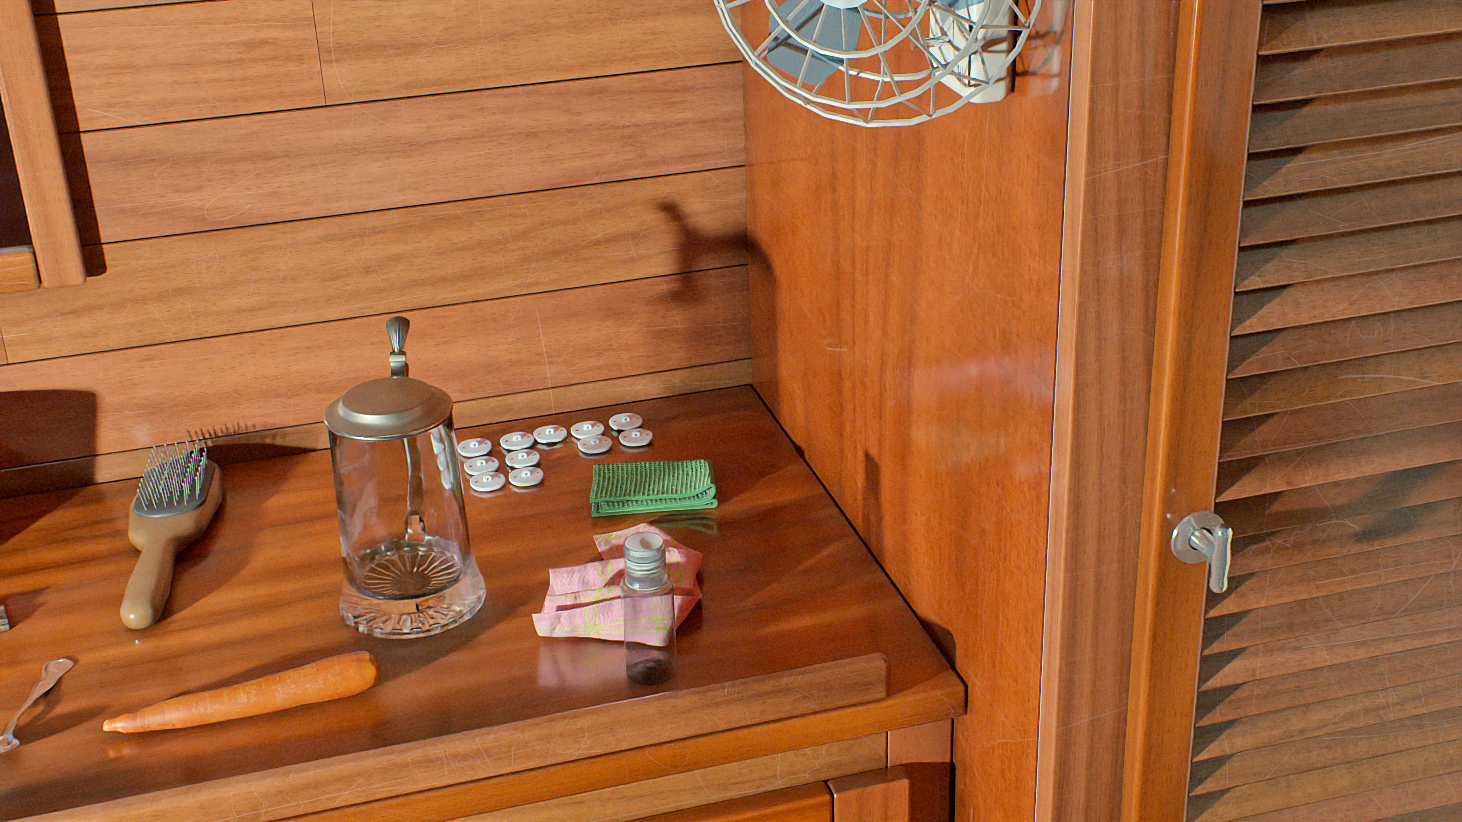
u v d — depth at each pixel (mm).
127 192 1412
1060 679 1062
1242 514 1030
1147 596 1032
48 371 1453
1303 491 1040
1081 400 985
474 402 1565
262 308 1479
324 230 1467
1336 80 926
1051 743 1083
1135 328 975
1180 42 903
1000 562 1115
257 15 1385
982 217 1061
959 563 1185
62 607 1328
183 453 1512
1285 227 954
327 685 1195
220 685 1231
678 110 1507
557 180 1503
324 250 1474
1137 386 991
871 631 1263
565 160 1498
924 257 1162
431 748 1110
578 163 1502
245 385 1502
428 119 1453
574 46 1462
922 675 1214
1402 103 948
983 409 1104
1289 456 1026
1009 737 1145
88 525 1435
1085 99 913
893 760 1240
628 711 1138
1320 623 1075
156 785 1136
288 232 1460
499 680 1225
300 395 1519
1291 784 1130
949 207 1108
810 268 1404
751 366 1625
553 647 1259
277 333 1492
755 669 1227
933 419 1191
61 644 1284
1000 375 1070
